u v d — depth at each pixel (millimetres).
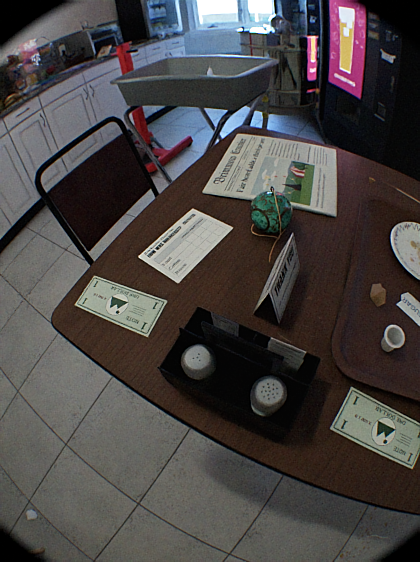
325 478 285
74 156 1933
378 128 1399
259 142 701
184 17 2292
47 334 1309
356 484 271
